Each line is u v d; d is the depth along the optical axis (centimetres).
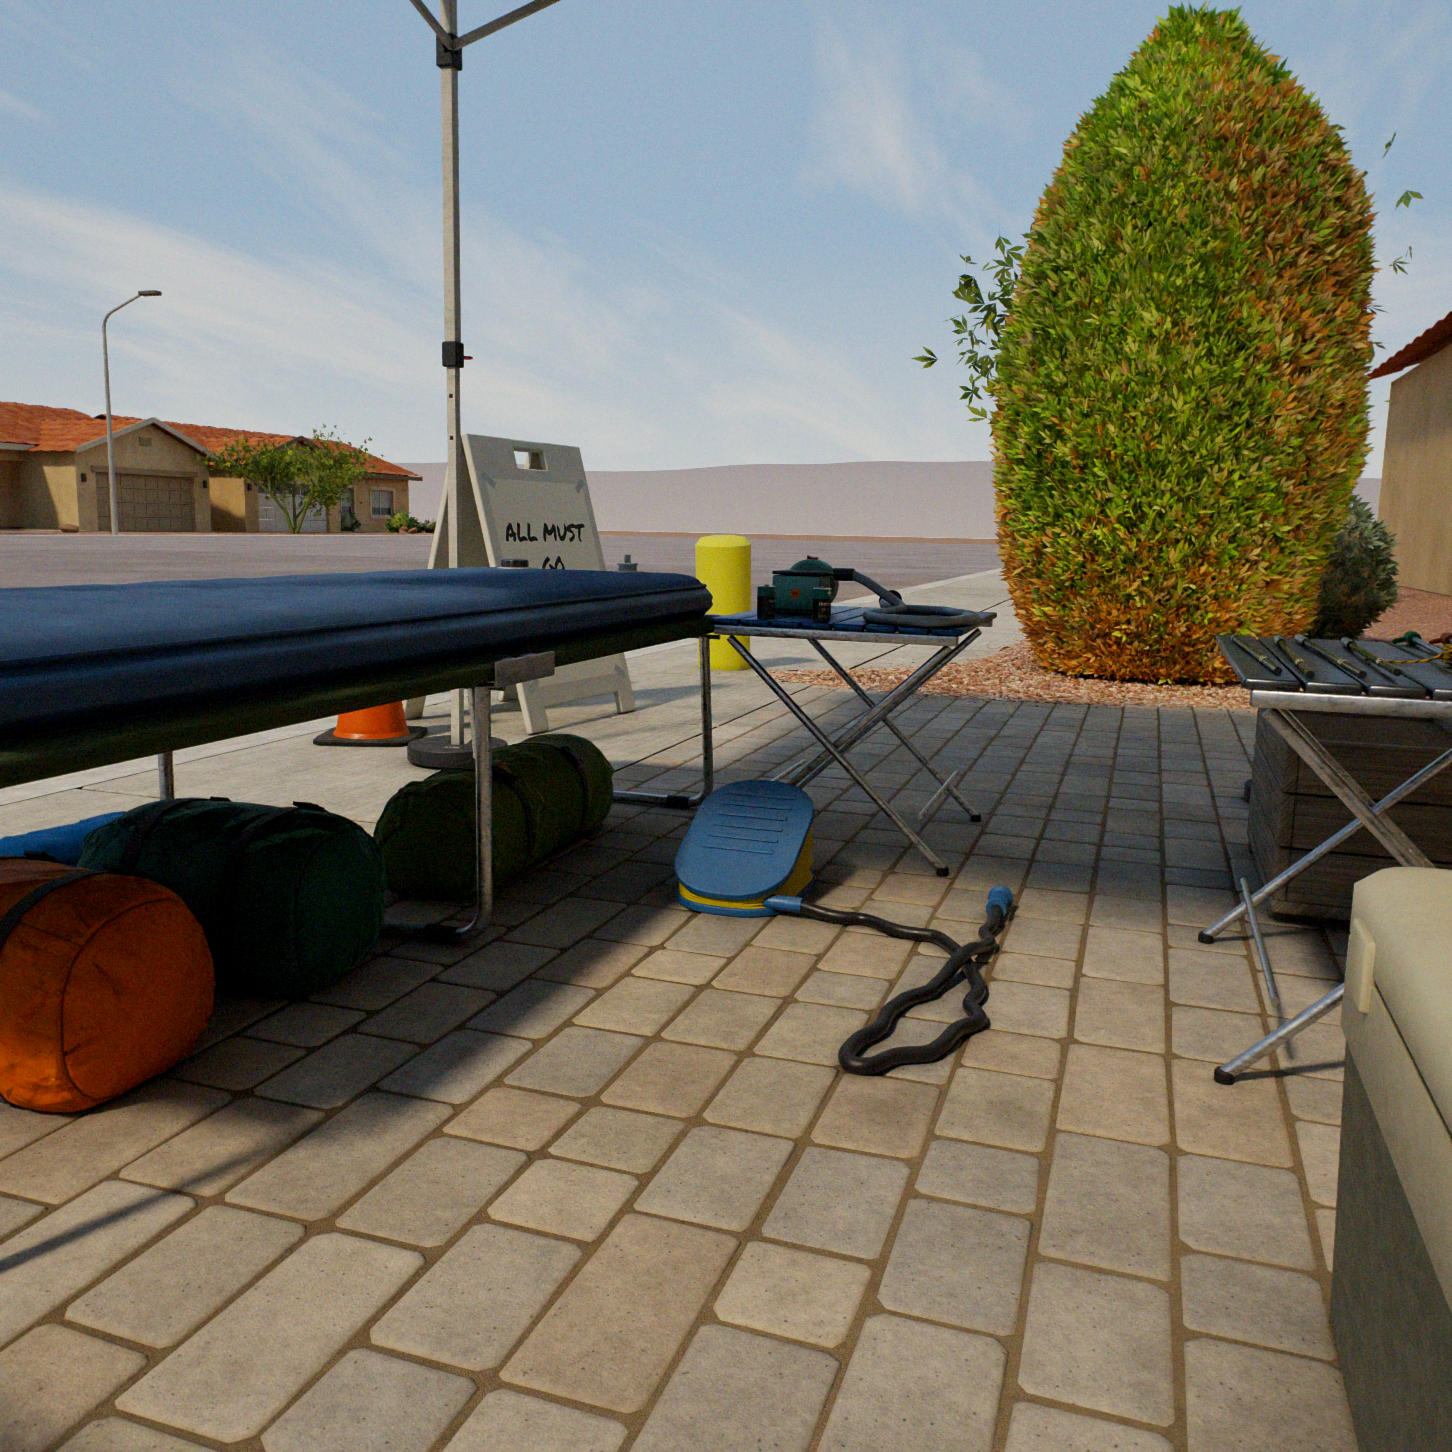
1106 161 477.1
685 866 197.1
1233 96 464.6
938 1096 132.7
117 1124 122.4
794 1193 112.6
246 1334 91.3
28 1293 95.6
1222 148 456.7
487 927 184.5
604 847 232.0
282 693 128.5
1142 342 467.5
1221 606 488.5
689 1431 82.6
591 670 382.5
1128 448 471.2
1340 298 465.6
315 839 156.1
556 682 365.3
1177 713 422.7
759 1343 91.6
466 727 363.2
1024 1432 83.2
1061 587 512.6
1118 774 312.6
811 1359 90.0
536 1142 120.8
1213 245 453.2
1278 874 191.9
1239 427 459.4
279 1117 124.6
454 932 175.5
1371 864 187.3
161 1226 105.1
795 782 225.5
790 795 208.6
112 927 124.7
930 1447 81.5
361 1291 96.7
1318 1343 93.0
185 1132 121.1
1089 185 480.1
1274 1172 117.8
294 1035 144.5
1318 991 165.4
